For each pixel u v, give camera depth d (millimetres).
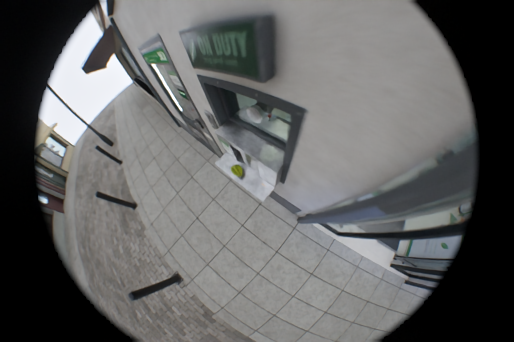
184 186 2036
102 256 1223
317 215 926
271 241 1531
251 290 1189
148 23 403
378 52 131
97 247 1307
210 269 1359
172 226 1691
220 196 1910
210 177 2083
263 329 831
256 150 803
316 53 217
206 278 1286
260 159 770
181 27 348
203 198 1910
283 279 1242
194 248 1519
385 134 232
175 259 1419
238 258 1440
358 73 190
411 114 152
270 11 185
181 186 2039
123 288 962
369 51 141
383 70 147
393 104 174
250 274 1313
